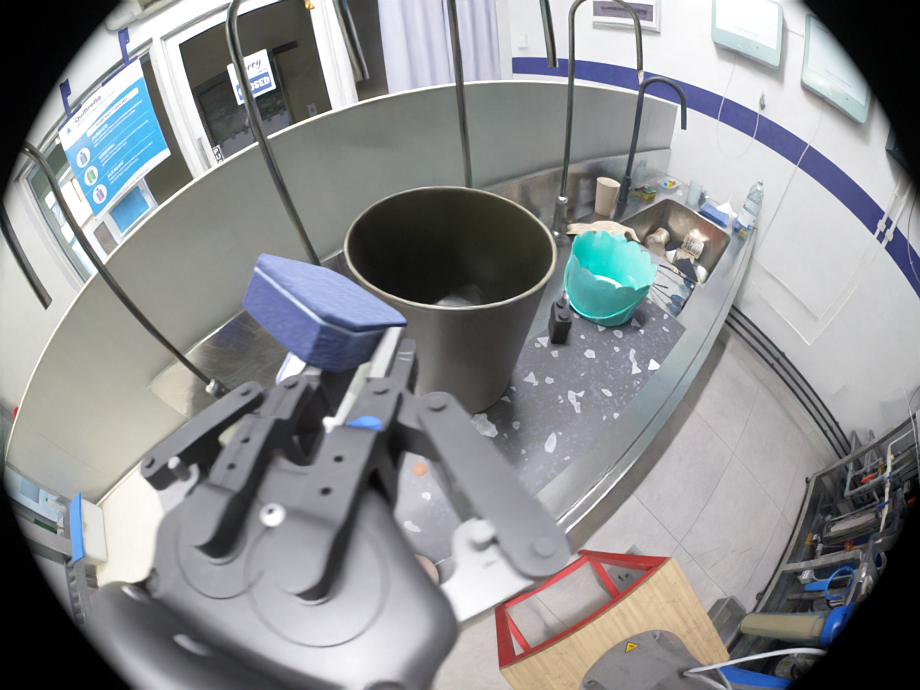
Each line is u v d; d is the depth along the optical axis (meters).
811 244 0.583
